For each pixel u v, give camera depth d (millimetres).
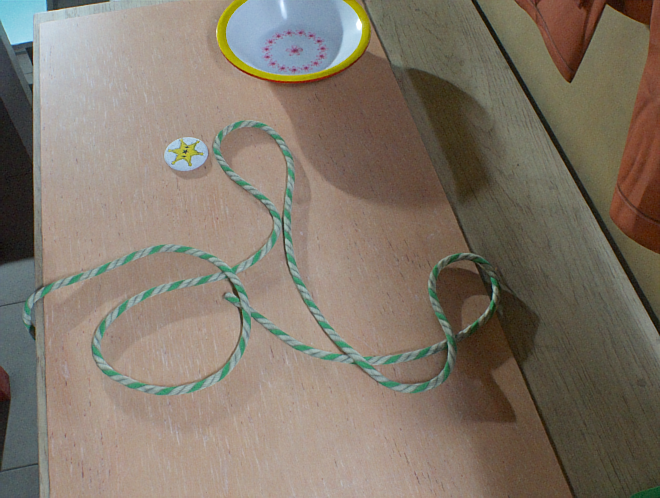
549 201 919
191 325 818
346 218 902
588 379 780
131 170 948
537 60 996
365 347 801
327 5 1088
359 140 976
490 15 1118
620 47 794
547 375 783
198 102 1019
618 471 722
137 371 786
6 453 1490
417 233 888
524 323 819
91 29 1112
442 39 1097
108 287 847
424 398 766
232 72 1054
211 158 959
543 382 778
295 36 1089
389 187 930
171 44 1090
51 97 1028
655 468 723
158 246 868
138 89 1035
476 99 1023
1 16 1689
